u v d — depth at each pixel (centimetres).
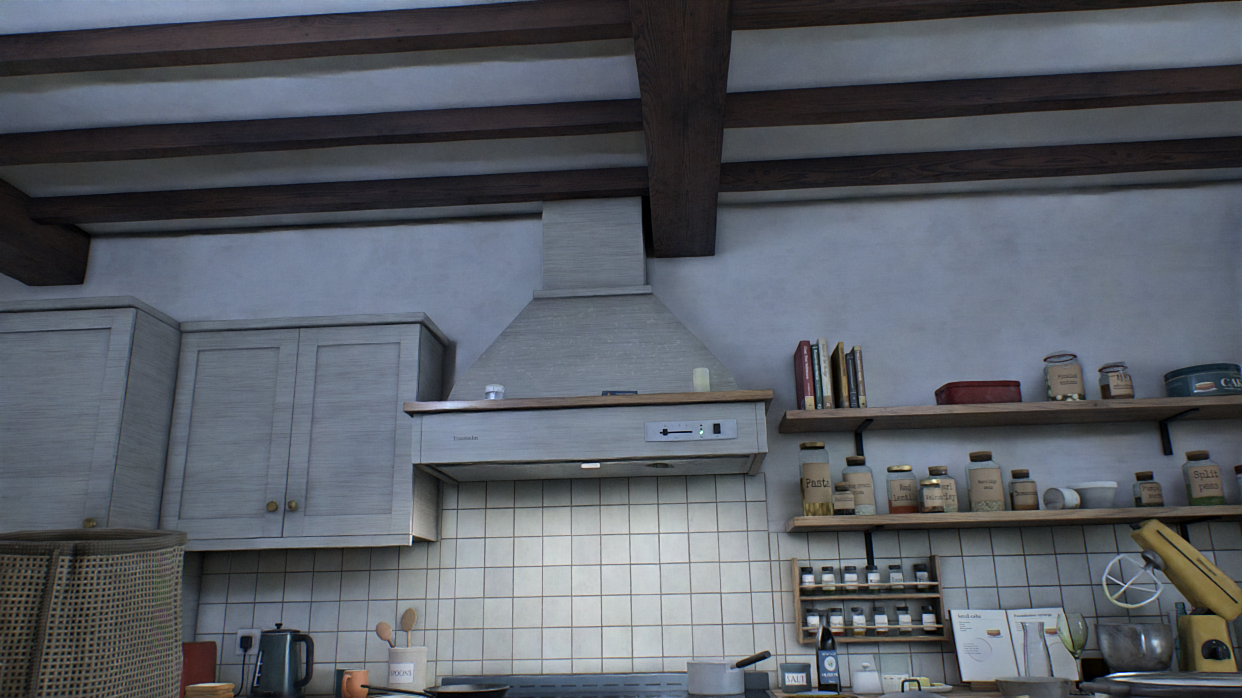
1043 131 300.5
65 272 349.7
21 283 362.1
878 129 297.1
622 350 303.6
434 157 309.5
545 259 320.5
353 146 301.1
